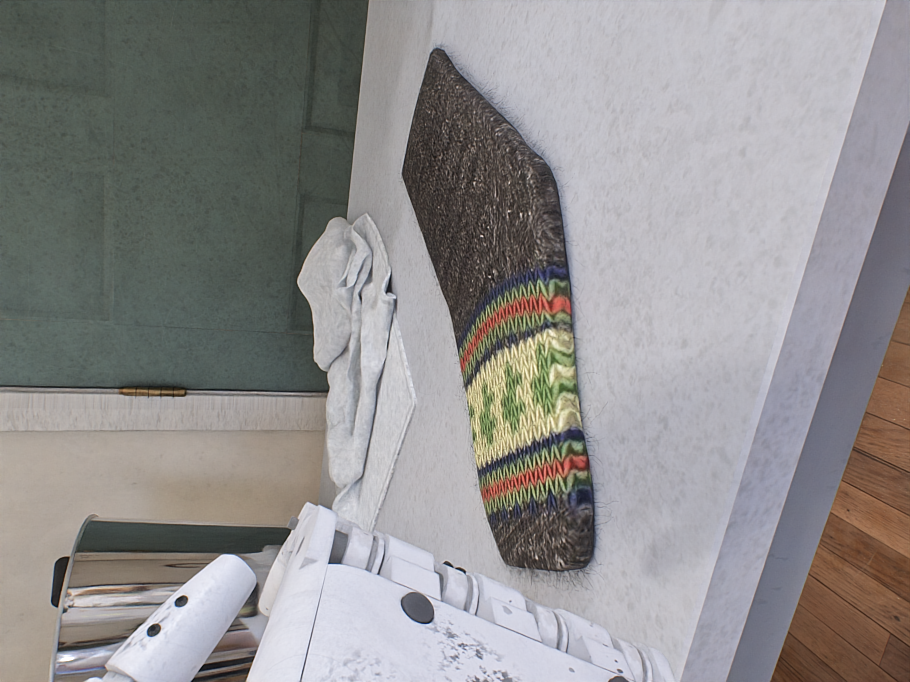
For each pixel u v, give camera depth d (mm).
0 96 923
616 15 261
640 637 227
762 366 182
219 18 987
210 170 1041
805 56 173
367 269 662
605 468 253
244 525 758
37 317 1017
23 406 1028
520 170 309
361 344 616
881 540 893
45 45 926
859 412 213
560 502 258
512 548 295
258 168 1065
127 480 1133
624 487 240
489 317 333
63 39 931
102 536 670
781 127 179
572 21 296
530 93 335
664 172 227
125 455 1120
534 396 283
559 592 282
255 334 1138
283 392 1184
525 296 296
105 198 1008
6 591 1115
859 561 922
